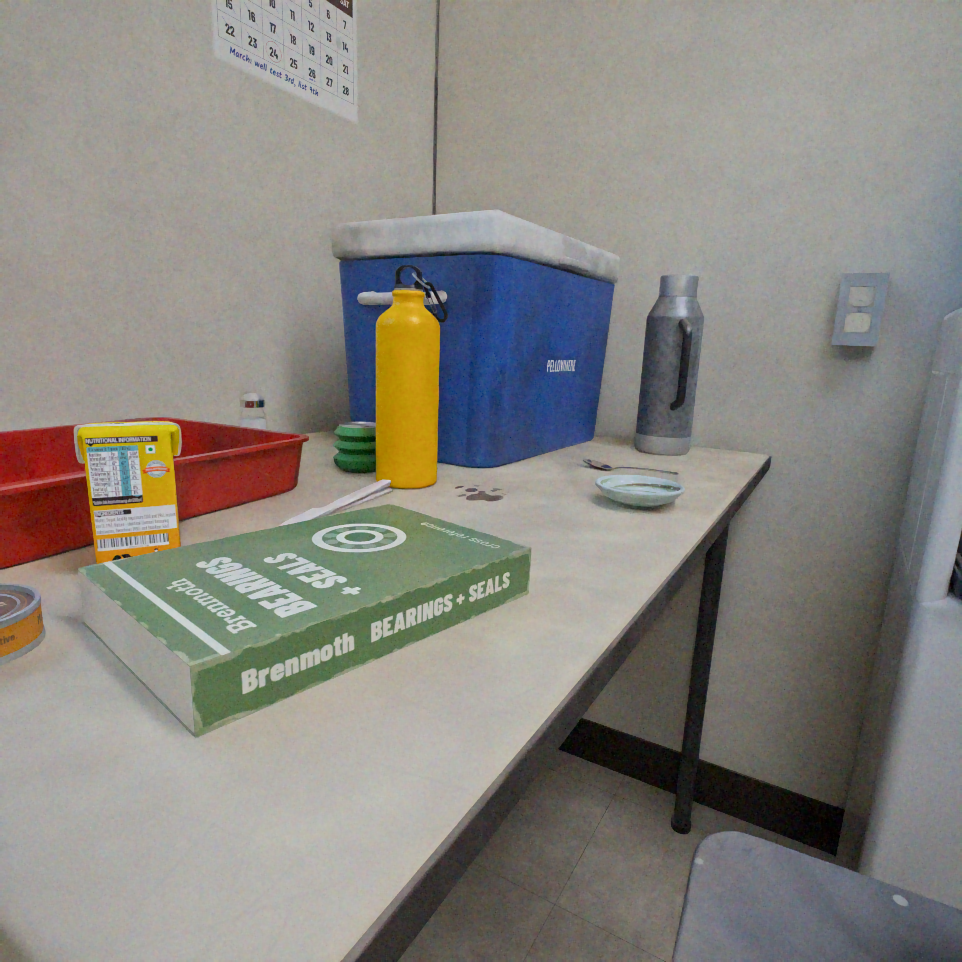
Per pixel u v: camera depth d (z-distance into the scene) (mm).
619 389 1212
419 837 216
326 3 1016
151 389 857
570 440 1047
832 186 981
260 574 357
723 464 952
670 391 985
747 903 524
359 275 877
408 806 230
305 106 1012
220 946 175
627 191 1140
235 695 274
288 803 230
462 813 231
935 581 704
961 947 492
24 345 719
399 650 345
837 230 988
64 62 712
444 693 305
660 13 1062
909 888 770
